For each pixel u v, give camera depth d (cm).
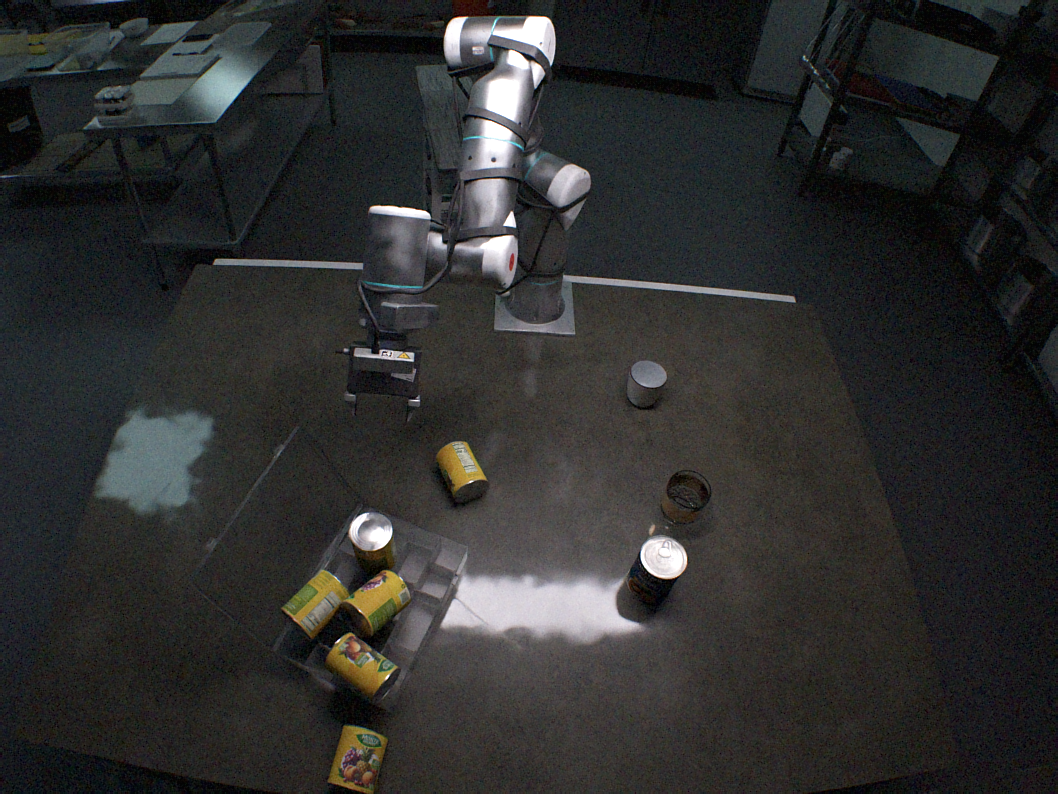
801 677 110.1
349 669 93.8
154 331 254.5
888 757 99.8
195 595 109.3
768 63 442.4
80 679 94.6
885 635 116.3
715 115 437.7
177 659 100.9
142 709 93.7
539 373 153.2
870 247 348.2
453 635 111.0
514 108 98.1
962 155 390.5
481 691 104.9
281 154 297.3
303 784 90.8
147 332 253.7
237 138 306.4
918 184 374.4
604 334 163.8
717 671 110.3
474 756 97.5
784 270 321.7
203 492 123.5
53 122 378.2
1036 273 299.9
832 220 361.7
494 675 107.0
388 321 94.4
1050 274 293.1
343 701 101.0
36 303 259.2
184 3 382.6
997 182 350.7
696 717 104.5
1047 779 43.5
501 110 97.4
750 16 445.8
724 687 108.4
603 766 98.1
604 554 124.3
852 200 382.1
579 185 134.2
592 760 98.6
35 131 305.6
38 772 139.9
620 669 109.6
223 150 298.0
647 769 98.1
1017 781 46.4
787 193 375.2
